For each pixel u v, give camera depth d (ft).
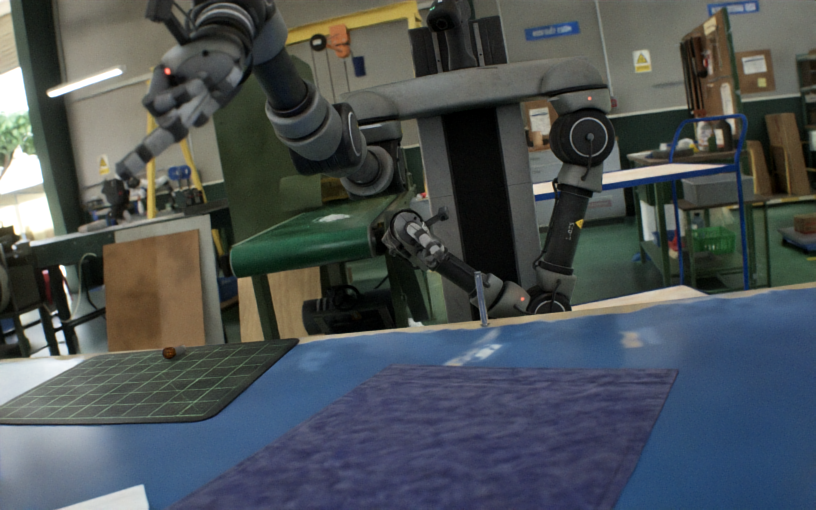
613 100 22.187
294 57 12.424
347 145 3.033
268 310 7.740
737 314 2.762
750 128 21.516
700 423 1.841
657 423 1.906
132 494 1.959
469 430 2.108
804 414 1.727
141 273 13.176
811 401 1.793
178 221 13.005
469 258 4.957
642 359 2.465
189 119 1.724
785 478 1.437
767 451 1.585
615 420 1.975
